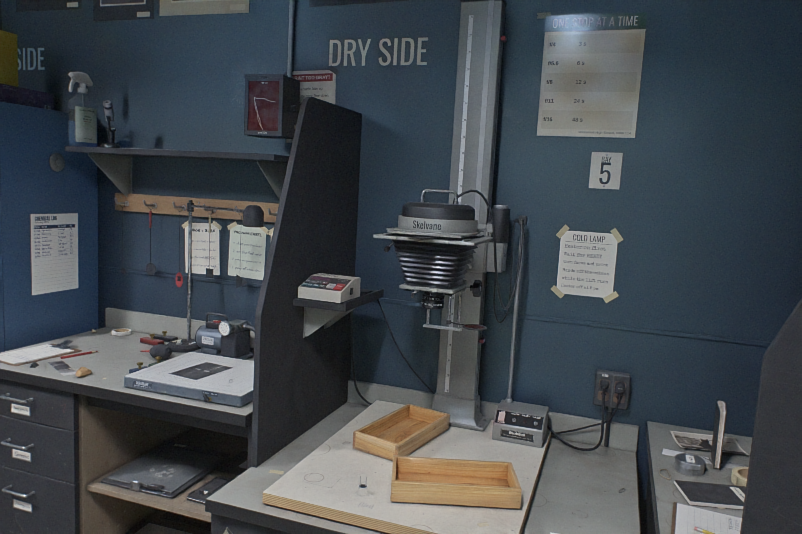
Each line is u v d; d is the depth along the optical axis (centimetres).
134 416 217.7
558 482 172.3
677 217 187.4
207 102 236.4
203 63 235.3
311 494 151.1
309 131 181.8
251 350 234.0
